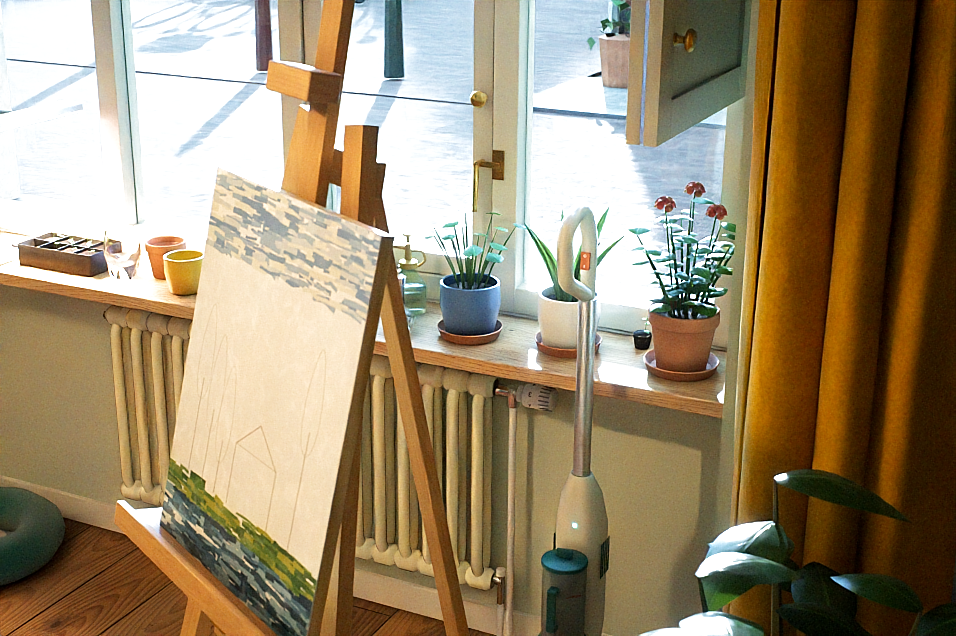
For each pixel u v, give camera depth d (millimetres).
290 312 1640
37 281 3053
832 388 1867
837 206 1840
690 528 2793
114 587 3259
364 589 3205
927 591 2041
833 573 1874
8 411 3584
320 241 1593
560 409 2847
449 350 2643
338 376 1552
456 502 2928
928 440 1947
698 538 2792
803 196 1810
